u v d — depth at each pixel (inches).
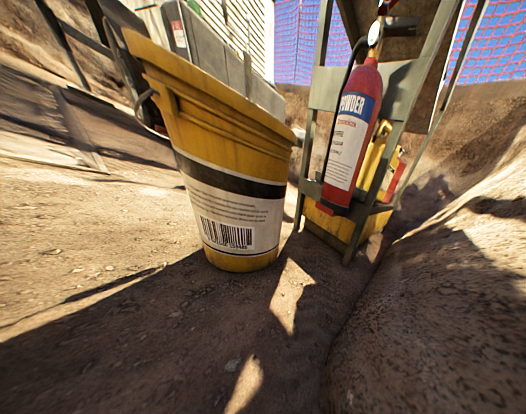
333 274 23.34
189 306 12.45
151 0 44.45
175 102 9.21
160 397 8.37
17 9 82.00
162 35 46.79
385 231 65.74
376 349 10.35
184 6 38.91
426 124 41.79
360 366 10.07
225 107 9.52
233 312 13.11
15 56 80.36
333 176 17.23
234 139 10.27
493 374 7.24
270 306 14.77
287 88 107.27
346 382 9.71
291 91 106.11
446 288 11.90
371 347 10.71
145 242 16.55
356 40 24.86
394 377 8.60
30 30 83.59
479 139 58.23
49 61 84.91
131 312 11.07
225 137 10.22
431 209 62.25
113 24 47.31
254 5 56.28
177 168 40.05
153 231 18.26
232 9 52.55
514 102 52.84
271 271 19.07
